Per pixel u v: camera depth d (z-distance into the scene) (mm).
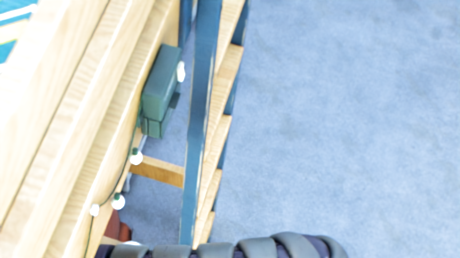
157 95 851
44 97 528
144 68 840
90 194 762
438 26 2947
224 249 981
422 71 2838
